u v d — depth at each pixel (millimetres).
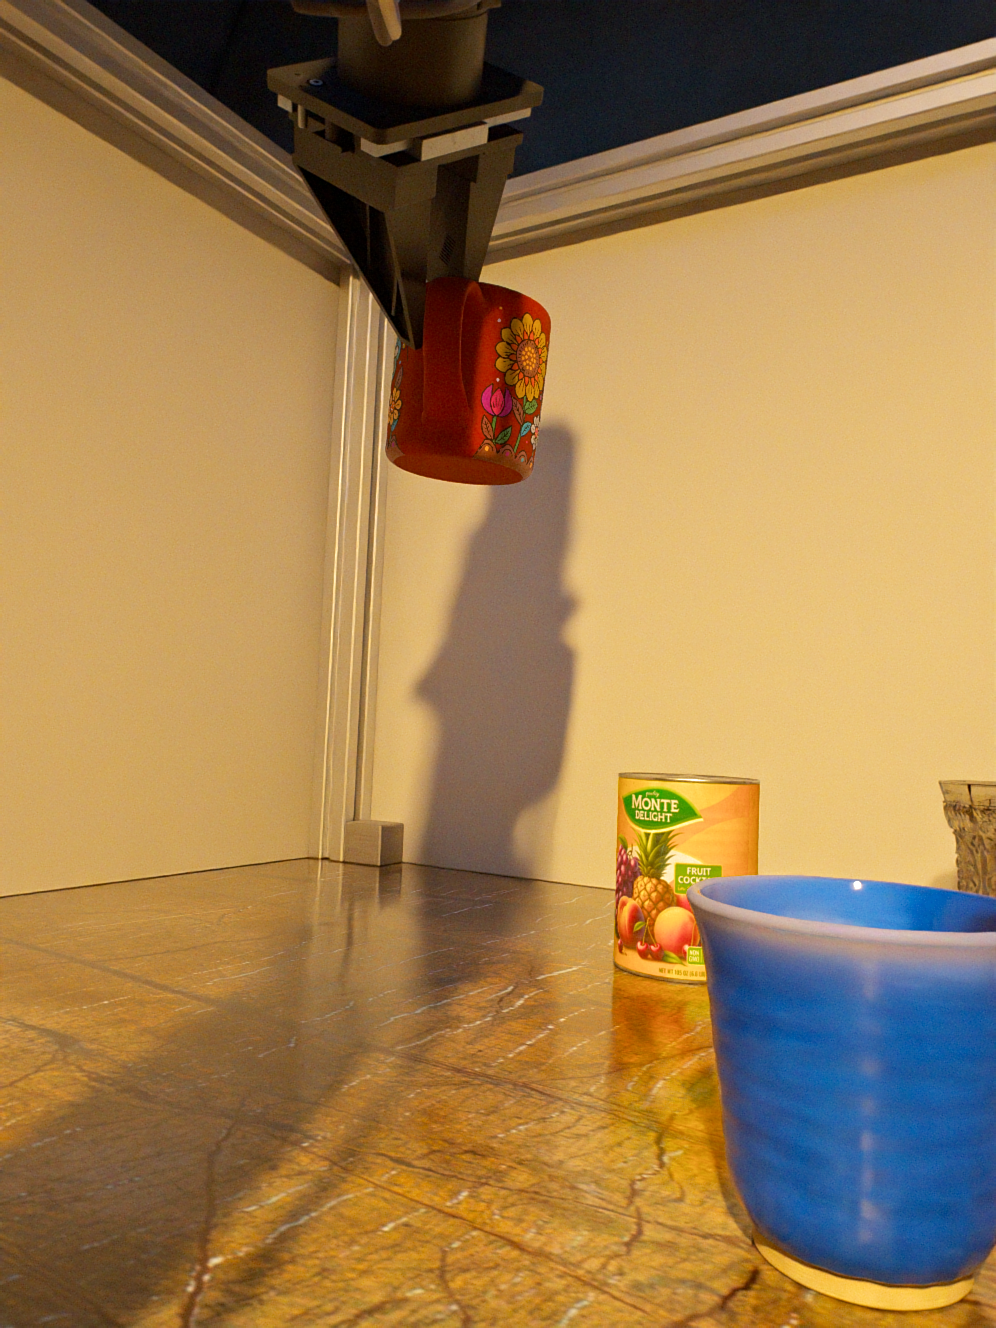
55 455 683
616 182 795
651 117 2154
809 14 1993
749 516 756
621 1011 440
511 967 514
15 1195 250
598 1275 224
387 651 924
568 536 836
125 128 733
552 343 860
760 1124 224
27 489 665
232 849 823
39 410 672
